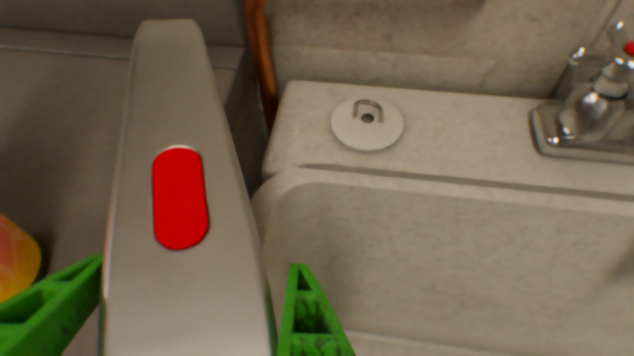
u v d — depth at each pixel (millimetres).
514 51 344
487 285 407
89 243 247
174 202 113
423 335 534
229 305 100
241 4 333
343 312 514
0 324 84
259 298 102
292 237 359
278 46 373
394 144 340
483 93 383
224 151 126
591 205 302
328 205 342
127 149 122
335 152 336
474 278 400
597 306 406
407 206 328
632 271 351
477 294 425
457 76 372
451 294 434
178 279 102
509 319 459
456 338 524
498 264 374
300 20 349
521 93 377
